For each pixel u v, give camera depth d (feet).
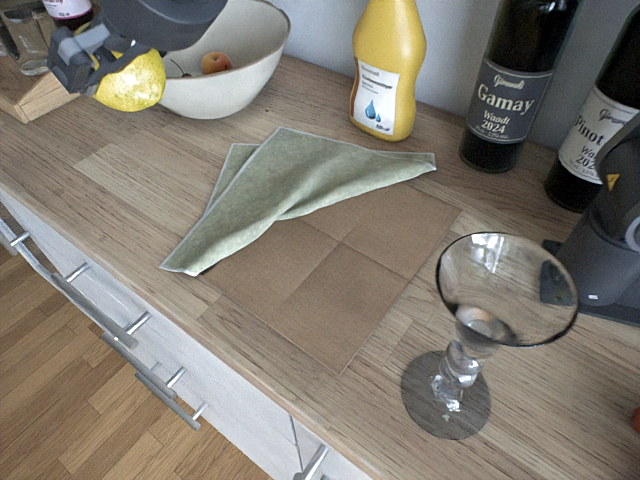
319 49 2.250
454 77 1.894
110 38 0.958
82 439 3.635
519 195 1.634
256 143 1.874
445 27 1.779
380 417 1.115
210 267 1.441
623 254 1.120
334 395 1.155
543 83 1.404
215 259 1.417
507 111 1.482
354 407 1.133
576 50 1.547
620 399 1.133
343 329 1.265
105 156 1.836
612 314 1.277
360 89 1.781
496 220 1.553
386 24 1.523
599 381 1.165
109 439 3.631
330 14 2.075
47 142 1.909
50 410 3.798
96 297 2.504
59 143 1.902
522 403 1.131
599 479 1.014
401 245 1.467
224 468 3.469
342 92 2.126
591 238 1.168
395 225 1.527
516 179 1.692
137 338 2.560
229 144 1.873
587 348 1.227
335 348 1.227
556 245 1.466
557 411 1.116
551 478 1.017
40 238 2.342
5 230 3.591
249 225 1.466
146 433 3.656
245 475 3.434
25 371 4.038
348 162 1.735
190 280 1.408
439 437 1.081
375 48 1.591
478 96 1.536
